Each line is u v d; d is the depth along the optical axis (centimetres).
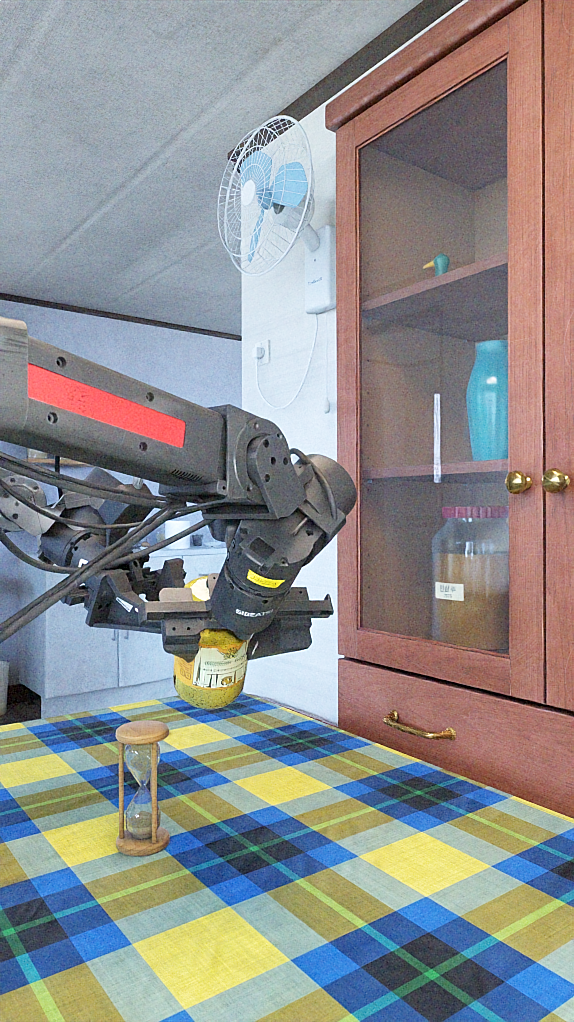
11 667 389.0
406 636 120.7
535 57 99.6
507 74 103.8
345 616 132.8
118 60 186.2
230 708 126.1
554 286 97.4
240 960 55.0
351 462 131.2
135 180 253.2
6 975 53.3
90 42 179.0
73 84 196.5
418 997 50.7
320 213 203.9
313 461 56.1
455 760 111.8
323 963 54.6
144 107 207.8
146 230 297.9
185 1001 50.4
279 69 190.2
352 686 131.3
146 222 289.7
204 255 327.0
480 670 107.8
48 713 359.9
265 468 47.2
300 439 212.0
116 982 52.4
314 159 206.0
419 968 53.9
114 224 291.6
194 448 43.7
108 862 70.5
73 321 410.2
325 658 203.0
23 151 232.6
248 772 94.9
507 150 103.9
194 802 85.1
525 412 101.2
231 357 476.1
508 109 103.7
